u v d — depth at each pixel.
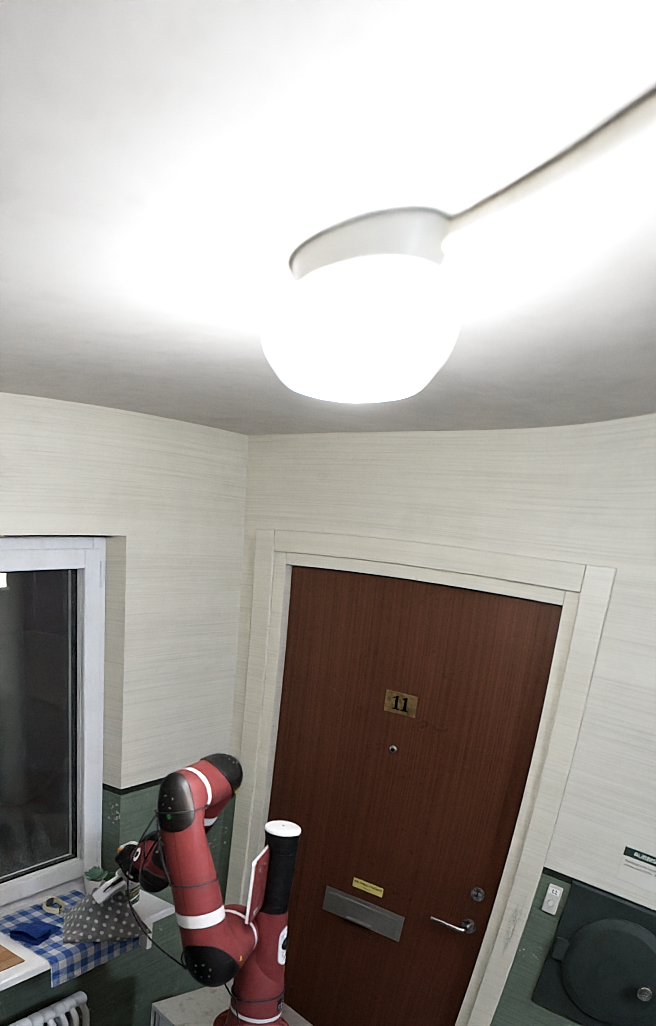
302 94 0.531
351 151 0.583
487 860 2.089
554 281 0.802
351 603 2.107
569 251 0.746
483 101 0.555
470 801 2.065
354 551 1.975
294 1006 2.918
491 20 0.505
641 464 1.361
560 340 0.965
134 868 2.049
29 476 1.666
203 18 0.479
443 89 0.541
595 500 1.448
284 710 2.457
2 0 0.471
